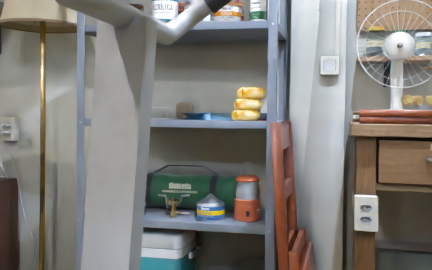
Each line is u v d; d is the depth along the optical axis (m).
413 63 2.186
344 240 2.263
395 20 2.177
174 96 2.416
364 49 2.227
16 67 2.590
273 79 1.954
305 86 2.210
